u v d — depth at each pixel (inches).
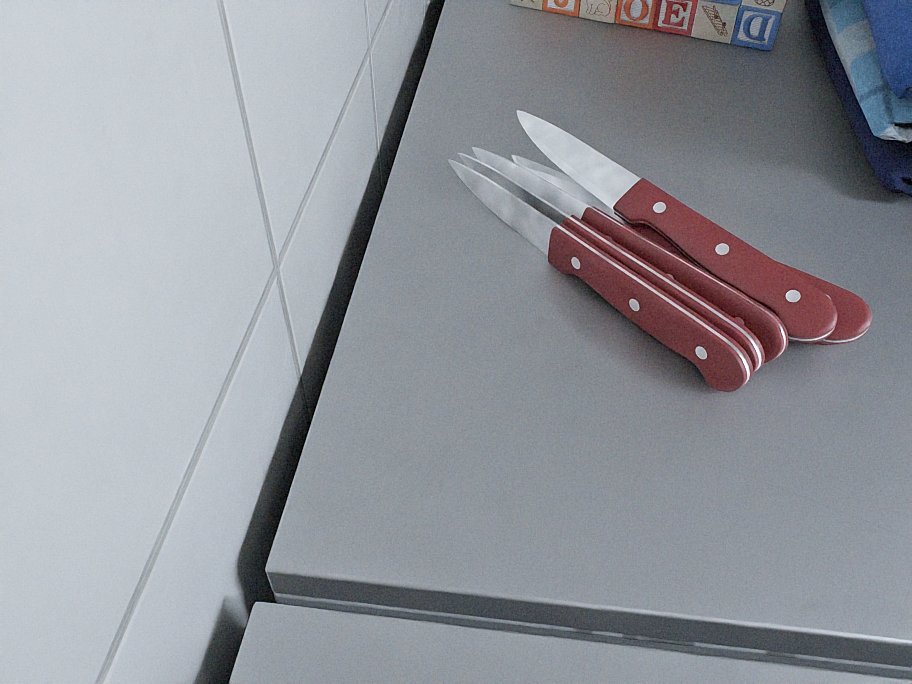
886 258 17.62
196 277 10.55
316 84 15.16
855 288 16.95
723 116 21.71
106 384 8.52
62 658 8.13
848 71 20.23
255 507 13.76
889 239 18.08
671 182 19.61
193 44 9.87
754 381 15.17
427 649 11.63
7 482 7.01
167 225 9.60
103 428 8.54
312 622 11.92
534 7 26.26
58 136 7.31
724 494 13.44
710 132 21.16
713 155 20.41
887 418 14.55
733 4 23.78
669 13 24.70
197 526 11.31
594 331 16.09
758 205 18.96
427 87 22.81
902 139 18.00
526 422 14.50
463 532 12.95
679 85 22.86
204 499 11.48
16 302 6.92
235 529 12.86
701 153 20.48
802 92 22.58
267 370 13.76
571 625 12.55
